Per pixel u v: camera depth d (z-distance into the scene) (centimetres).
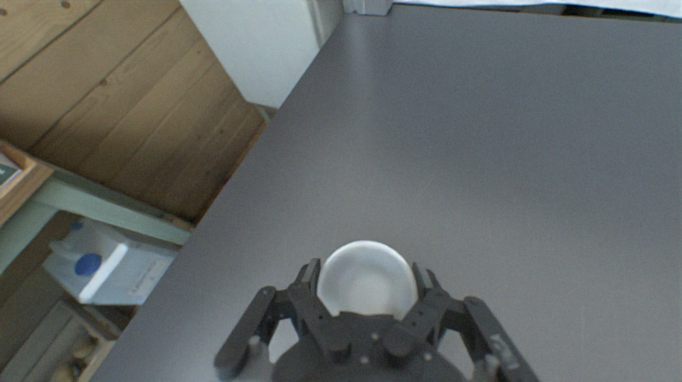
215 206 30.7
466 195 25.6
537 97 29.2
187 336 24.4
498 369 10.1
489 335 11.4
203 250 28.3
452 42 35.9
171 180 106.5
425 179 27.2
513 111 29.0
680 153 23.6
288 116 35.3
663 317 18.7
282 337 22.8
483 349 11.4
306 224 27.4
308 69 39.1
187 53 95.4
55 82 66.9
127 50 78.6
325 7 71.7
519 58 32.3
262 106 124.1
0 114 60.4
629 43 30.2
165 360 23.8
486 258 22.6
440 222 24.8
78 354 78.9
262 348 11.8
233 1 72.2
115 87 78.8
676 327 18.3
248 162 32.8
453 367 10.0
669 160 23.5
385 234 25.3
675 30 29.9
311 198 28.7
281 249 26.6
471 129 28.9
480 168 26.6
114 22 73.6
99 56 73.1
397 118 31.6
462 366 19.6
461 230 24.1
